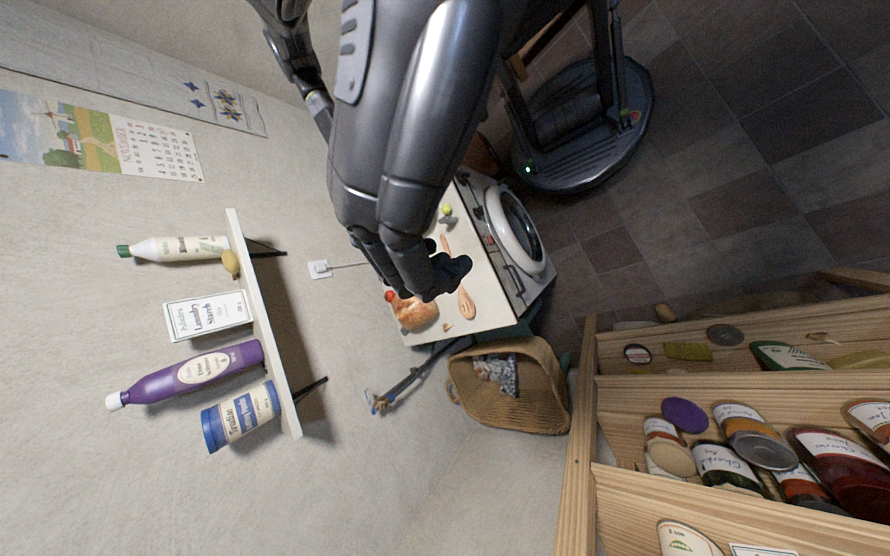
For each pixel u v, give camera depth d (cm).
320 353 75.9
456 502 76.4
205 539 46.7
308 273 83.5
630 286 101.6
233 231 55.7
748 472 42.5
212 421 44.6
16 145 48.8
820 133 65.9
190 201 66.9
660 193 90.0
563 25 101.0
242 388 59.3
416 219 6.3
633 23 86.7
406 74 5.3
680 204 86.9
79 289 47.6
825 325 55.6
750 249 77.8
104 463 42.2
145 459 45.4
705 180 81.8
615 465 66.9
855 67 61.0
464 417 110.6
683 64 80.4
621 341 84.3
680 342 72.7
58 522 37.5
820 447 37.5
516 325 100.0
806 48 65.1
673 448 47.0
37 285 44.4
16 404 38.8
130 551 40.8
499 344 92.6
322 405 70.5
